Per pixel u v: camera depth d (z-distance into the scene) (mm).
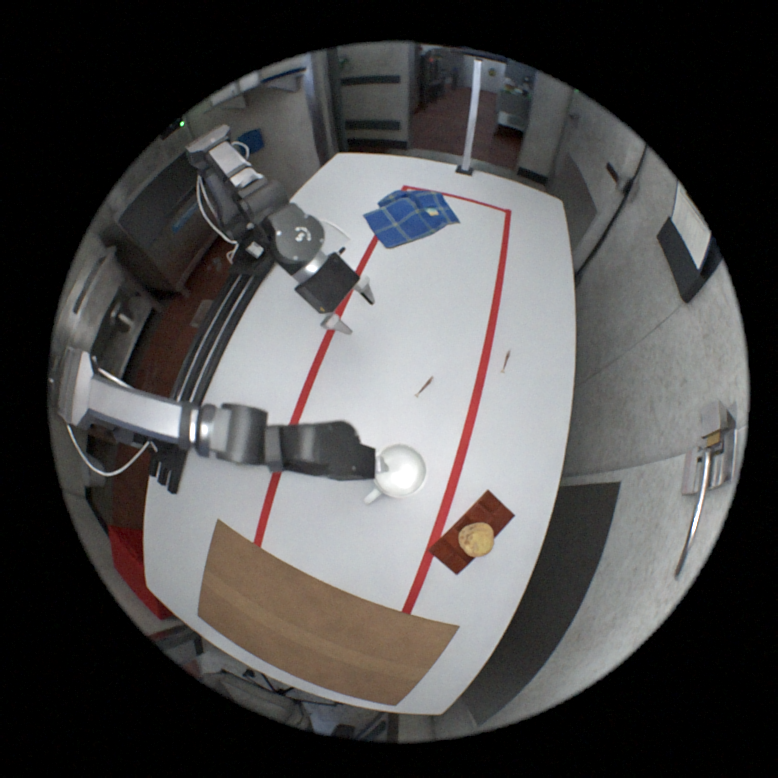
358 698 336
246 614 411
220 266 1656
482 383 565
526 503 494
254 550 462
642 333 627
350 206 729
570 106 835
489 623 418
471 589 446
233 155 260
